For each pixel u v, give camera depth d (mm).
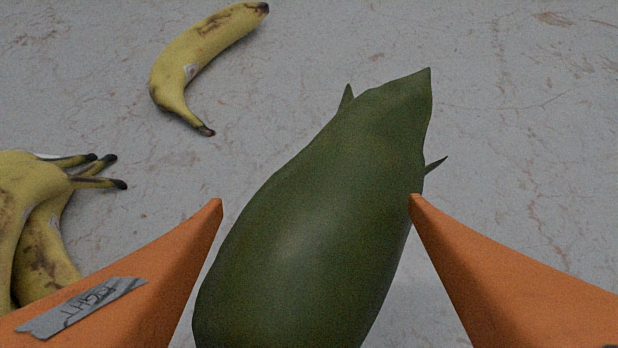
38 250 269
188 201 336
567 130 370
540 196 326
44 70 454
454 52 446
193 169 356
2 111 413
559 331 64
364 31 477
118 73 444
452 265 98
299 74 432
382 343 261
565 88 405
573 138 363
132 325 72
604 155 350
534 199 325
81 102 417
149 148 374
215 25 431
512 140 364
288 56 452
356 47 458
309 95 411
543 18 482
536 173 341
